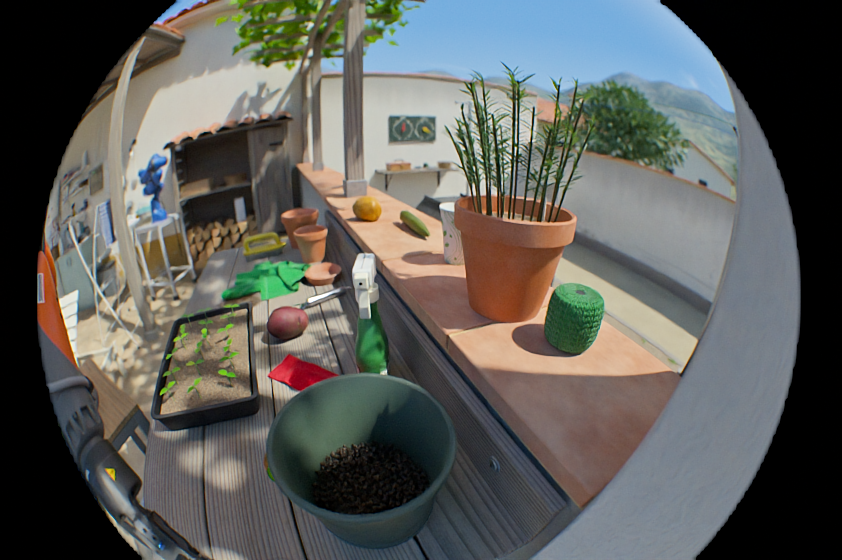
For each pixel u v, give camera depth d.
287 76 2.724
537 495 0.255
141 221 2.646
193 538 0.225
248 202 3.216
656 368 0.331
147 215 2.452
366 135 3.448
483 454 0.351
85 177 1.846
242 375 0.469
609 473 0.215
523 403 0.305
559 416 0.285
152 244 2.837
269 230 3.056
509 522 0.301
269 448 0.246
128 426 0.441
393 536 0.252
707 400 0.104
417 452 0.358
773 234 0.057
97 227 2.280
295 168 3.294
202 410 0.378
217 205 3.058
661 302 2.498
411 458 0.372
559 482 0.240
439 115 3.663
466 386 0.399
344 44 0.943
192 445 0.366
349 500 0.311
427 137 3.730
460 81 3.524
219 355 0.509
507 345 0.393
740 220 0.077
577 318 0.342
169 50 1.755
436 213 1.393
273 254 1.057
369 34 1.922
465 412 0.378
